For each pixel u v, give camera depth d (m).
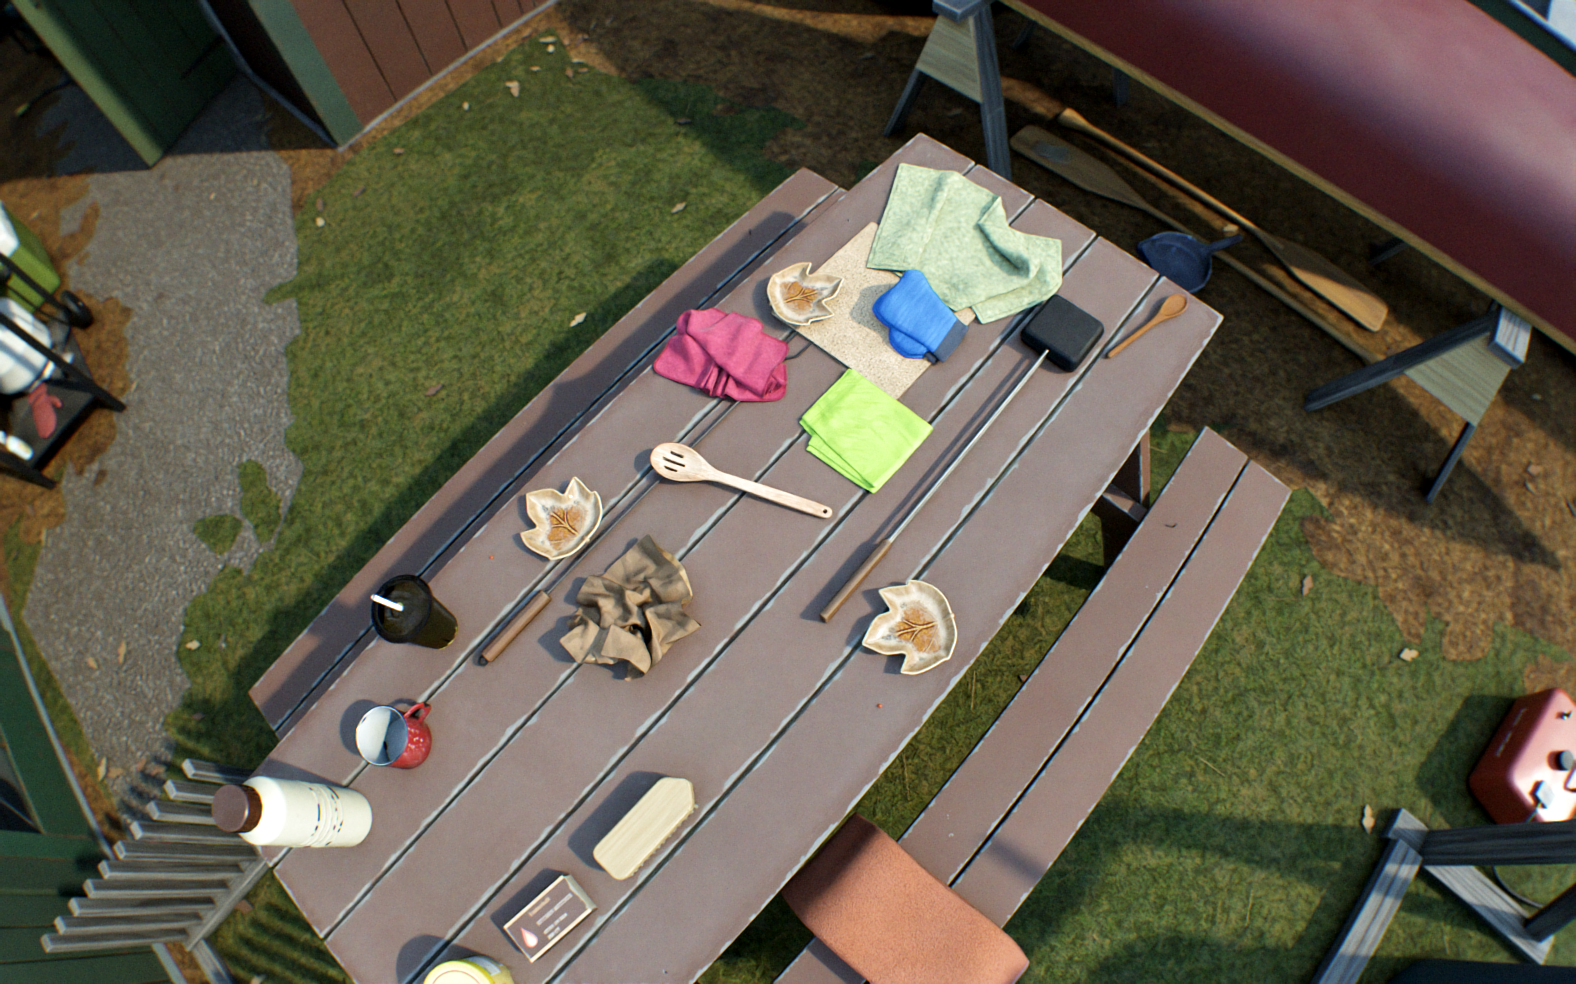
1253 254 2.302
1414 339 2.163
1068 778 1.306
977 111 2.580
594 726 1.078
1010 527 1.175
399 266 2.400
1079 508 1.183
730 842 1.011
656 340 1.697
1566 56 1.531
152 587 1.973
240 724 1.808
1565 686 1.690
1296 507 1.950
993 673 1.819
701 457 1.211
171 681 1.856
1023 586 1.138
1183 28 1.517
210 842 1.434
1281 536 1.920
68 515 2.088
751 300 1.359
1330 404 2.074
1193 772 1.698
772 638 1.123
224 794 0.781
